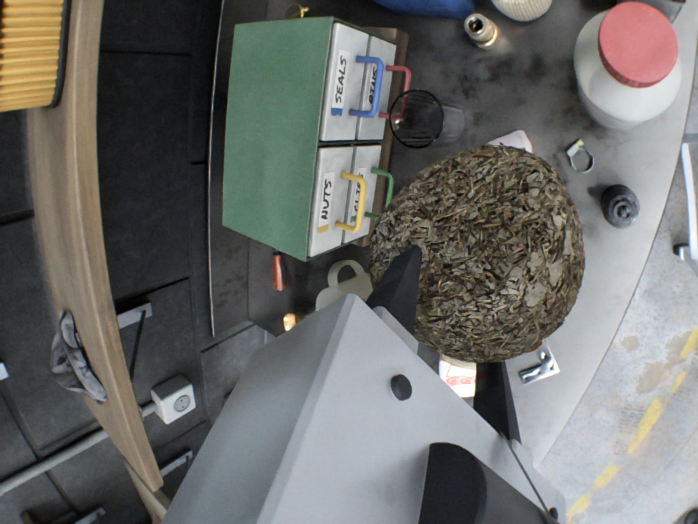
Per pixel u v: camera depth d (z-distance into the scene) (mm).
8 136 336
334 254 639
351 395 72
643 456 1143
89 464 572
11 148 345
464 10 383
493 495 63
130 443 381
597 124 363
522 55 388
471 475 66
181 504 66
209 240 671
